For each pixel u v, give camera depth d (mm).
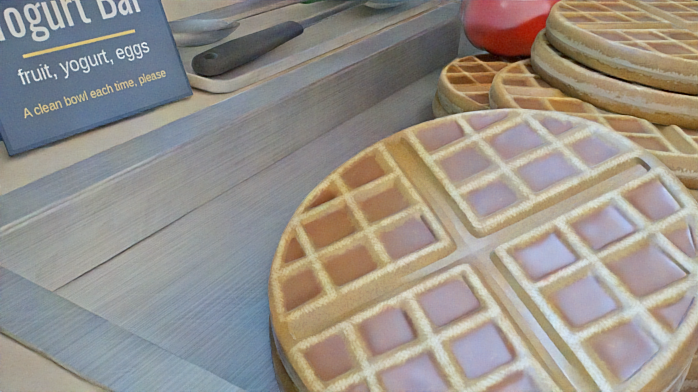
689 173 387
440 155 341
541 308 267
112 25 441
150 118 455
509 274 284
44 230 351
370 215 327
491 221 304
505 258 288
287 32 582
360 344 277
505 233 303
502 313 270
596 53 439
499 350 261
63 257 367
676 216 280
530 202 305
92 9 431
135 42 452
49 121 406
